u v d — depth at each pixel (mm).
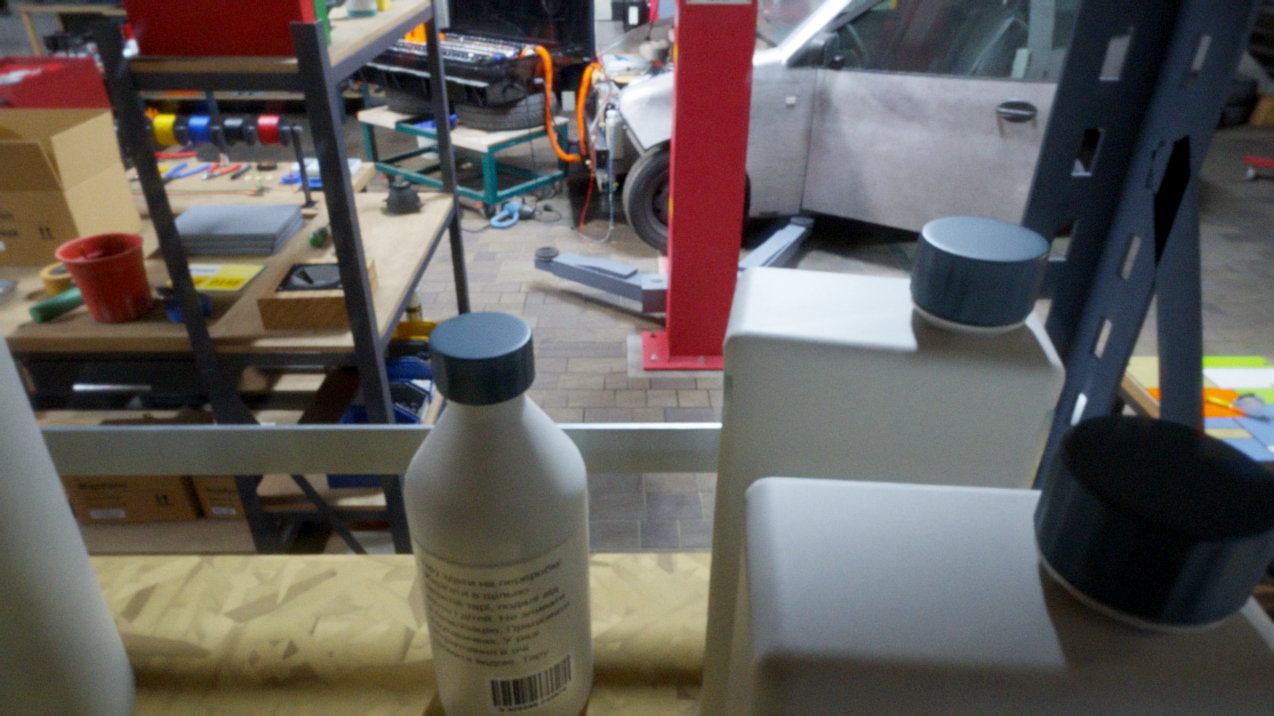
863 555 172
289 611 422
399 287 1778
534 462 296
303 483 1714
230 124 2292
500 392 280
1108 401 362
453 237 2389
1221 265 4170
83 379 1816
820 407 262
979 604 160
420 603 427
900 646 151
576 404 3036
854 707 149
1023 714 147
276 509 1762
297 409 3001
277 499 1773
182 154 4218
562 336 3491
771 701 152
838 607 160
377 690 381
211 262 2063
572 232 4531
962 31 4417
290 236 2197
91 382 1799
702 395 3094
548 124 4664
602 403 3043
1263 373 2053
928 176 3735
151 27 1308
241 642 404
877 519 182
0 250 2015
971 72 4293
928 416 256
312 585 437
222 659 395
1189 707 144
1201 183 5319
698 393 3106
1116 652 150
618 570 448
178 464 428
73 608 322
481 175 5411
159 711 371
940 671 148
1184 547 140
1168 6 315
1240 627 156
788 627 155
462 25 6755
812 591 163
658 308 3484
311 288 1606
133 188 2558
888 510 184
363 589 435
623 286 3563
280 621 416
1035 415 248
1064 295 379
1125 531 145
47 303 1779
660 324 3590
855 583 165
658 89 3844
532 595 309
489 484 289
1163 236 325
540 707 342
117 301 1750
